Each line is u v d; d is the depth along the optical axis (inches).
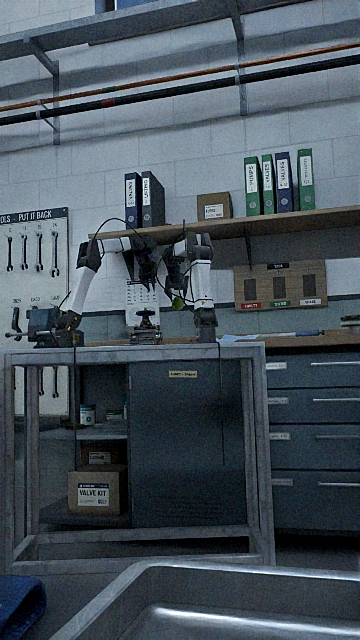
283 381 88.32
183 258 92.79
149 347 73.23
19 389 127.90
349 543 91.17
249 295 115.67
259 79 111.78
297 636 10.04
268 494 71.24
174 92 116.24
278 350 89.85
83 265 84.46
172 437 92.29
